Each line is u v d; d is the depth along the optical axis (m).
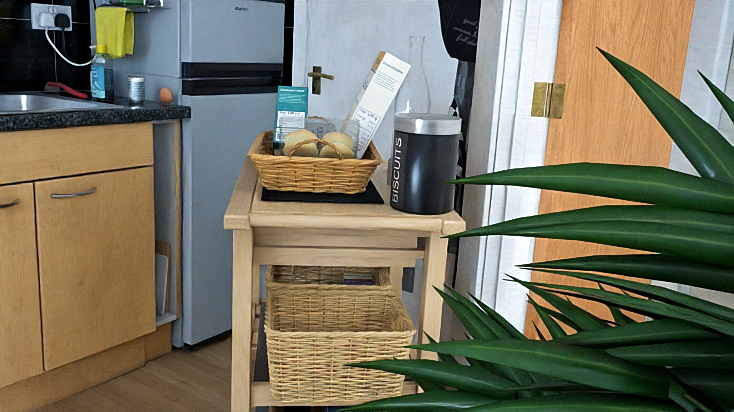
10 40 2.330
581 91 1.518
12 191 1.835
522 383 0.356
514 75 1.498
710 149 0.257
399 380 1.322
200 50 2.264
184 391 2.252
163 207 2.389
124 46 2.234
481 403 0.361
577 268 0.270
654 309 0.183
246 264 1.288
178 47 2.262
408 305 2.503
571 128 1.523
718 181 0.254
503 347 0.243
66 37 2.491
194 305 2.446
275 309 1.466
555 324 0.371
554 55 1.498
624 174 0.258
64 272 2.005
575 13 1.444
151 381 2.303
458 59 2.145
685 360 0.244
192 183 2.338
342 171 1.339
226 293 2.569
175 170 2.323
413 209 1.260
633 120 1.695
